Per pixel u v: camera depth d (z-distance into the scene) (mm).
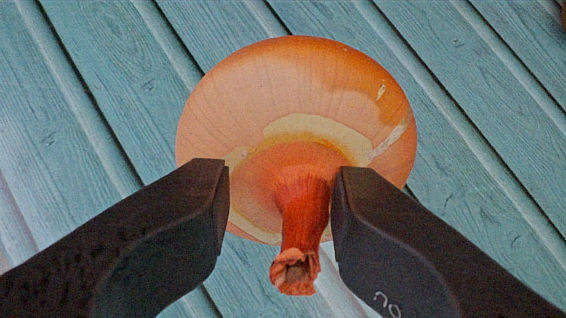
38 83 294
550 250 292
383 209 81
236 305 261
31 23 308
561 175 311
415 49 334
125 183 278
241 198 106
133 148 286
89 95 295
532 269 286
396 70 326
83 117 289
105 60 305
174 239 74
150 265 72
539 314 57
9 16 309
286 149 96
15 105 287
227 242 272
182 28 319
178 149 105
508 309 58
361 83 92
